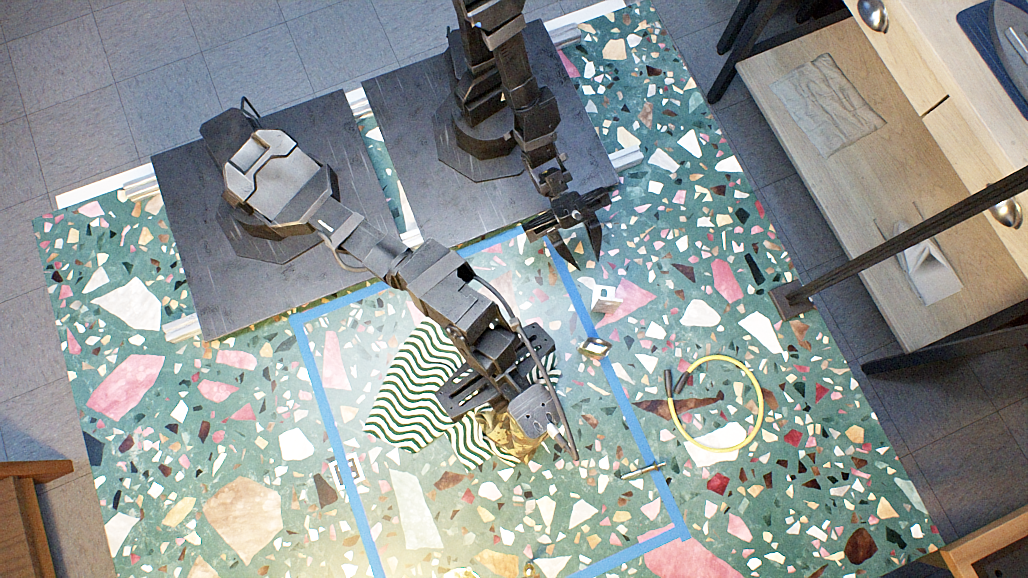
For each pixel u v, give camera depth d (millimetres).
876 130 1842
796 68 1890
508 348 672
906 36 1296
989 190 658
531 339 766
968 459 1856
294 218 732
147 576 1032
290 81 2154
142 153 2085
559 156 993
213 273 1121
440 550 1044
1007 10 1207
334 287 1116
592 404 1104
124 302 1145
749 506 1063
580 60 1272
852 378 1117
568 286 1156
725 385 1113
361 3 2231
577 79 1262
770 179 2072
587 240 1178
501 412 771
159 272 1159
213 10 2221
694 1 2240
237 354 1122
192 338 1129
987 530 1133
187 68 2164
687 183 1207
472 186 1165
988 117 1176
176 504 1060
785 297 1139
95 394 1104
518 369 728
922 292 1720
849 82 1879
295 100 2136
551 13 2225
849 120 1848
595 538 1049
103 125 2109
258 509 1058
